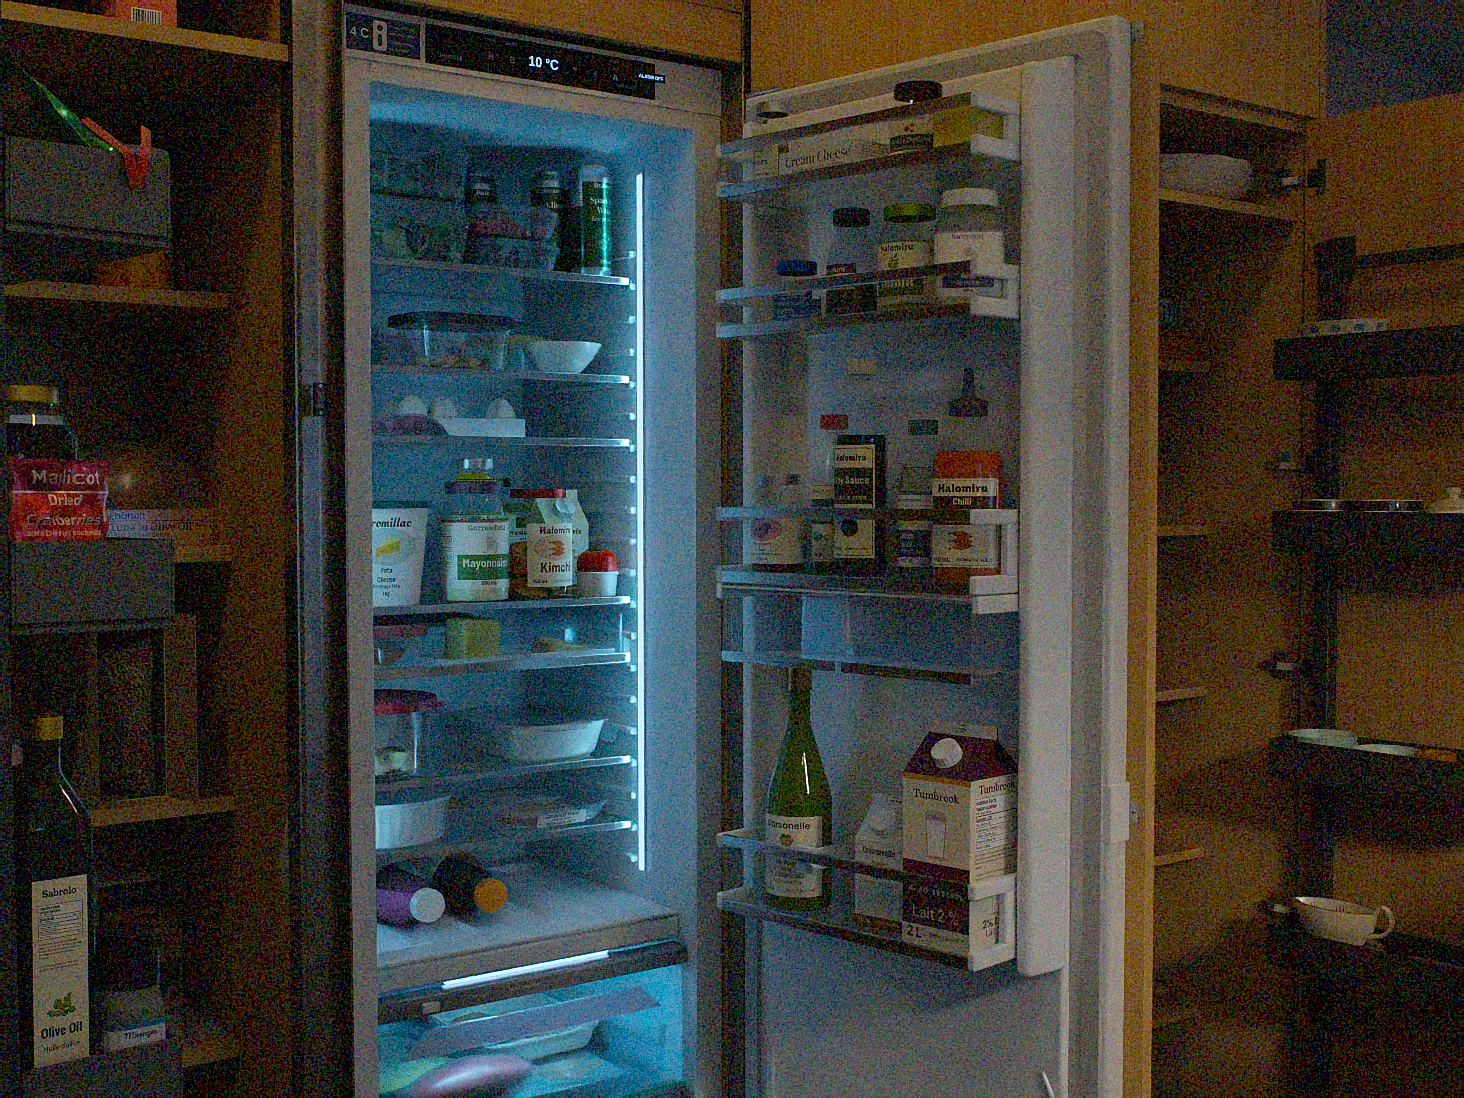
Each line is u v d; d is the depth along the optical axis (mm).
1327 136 2931
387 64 1971
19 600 1201
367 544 1974
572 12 2074
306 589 1921
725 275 2271
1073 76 1814
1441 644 2788
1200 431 3170
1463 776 2574
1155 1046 3289
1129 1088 1846
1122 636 1820
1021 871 1820
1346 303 2911
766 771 2123
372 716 1984
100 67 1887
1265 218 2959
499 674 2597
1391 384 2848
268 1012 1984
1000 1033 1910
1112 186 1791
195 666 1994
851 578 1891
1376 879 2892
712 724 2284
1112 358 1797
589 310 2451
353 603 1967
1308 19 2941
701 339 2253
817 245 2074
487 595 2233
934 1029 1978
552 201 2372
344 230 1902
